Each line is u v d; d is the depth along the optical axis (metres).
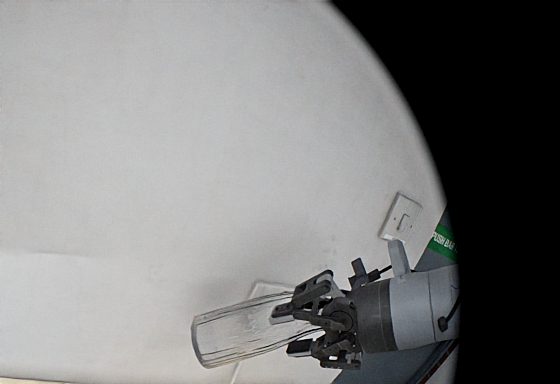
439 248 0.570
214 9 0.263
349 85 0.275
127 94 0.351
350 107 0.295
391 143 0.306
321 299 0.340
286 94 0.313
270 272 0.498
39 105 0.370
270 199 0.415
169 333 0.605
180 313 0.572
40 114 0.377
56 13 0.294
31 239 0.497
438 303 0.185
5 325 0.617
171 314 0.575
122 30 0.300
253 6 0.248
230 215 0.441
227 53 0.297
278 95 0.316
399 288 0.231
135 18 0.288
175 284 0.532
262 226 0.445
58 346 0.645
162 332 0.605
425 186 0.326
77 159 0.413
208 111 0.350
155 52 0.313
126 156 0.404
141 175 0.419
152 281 0.531
